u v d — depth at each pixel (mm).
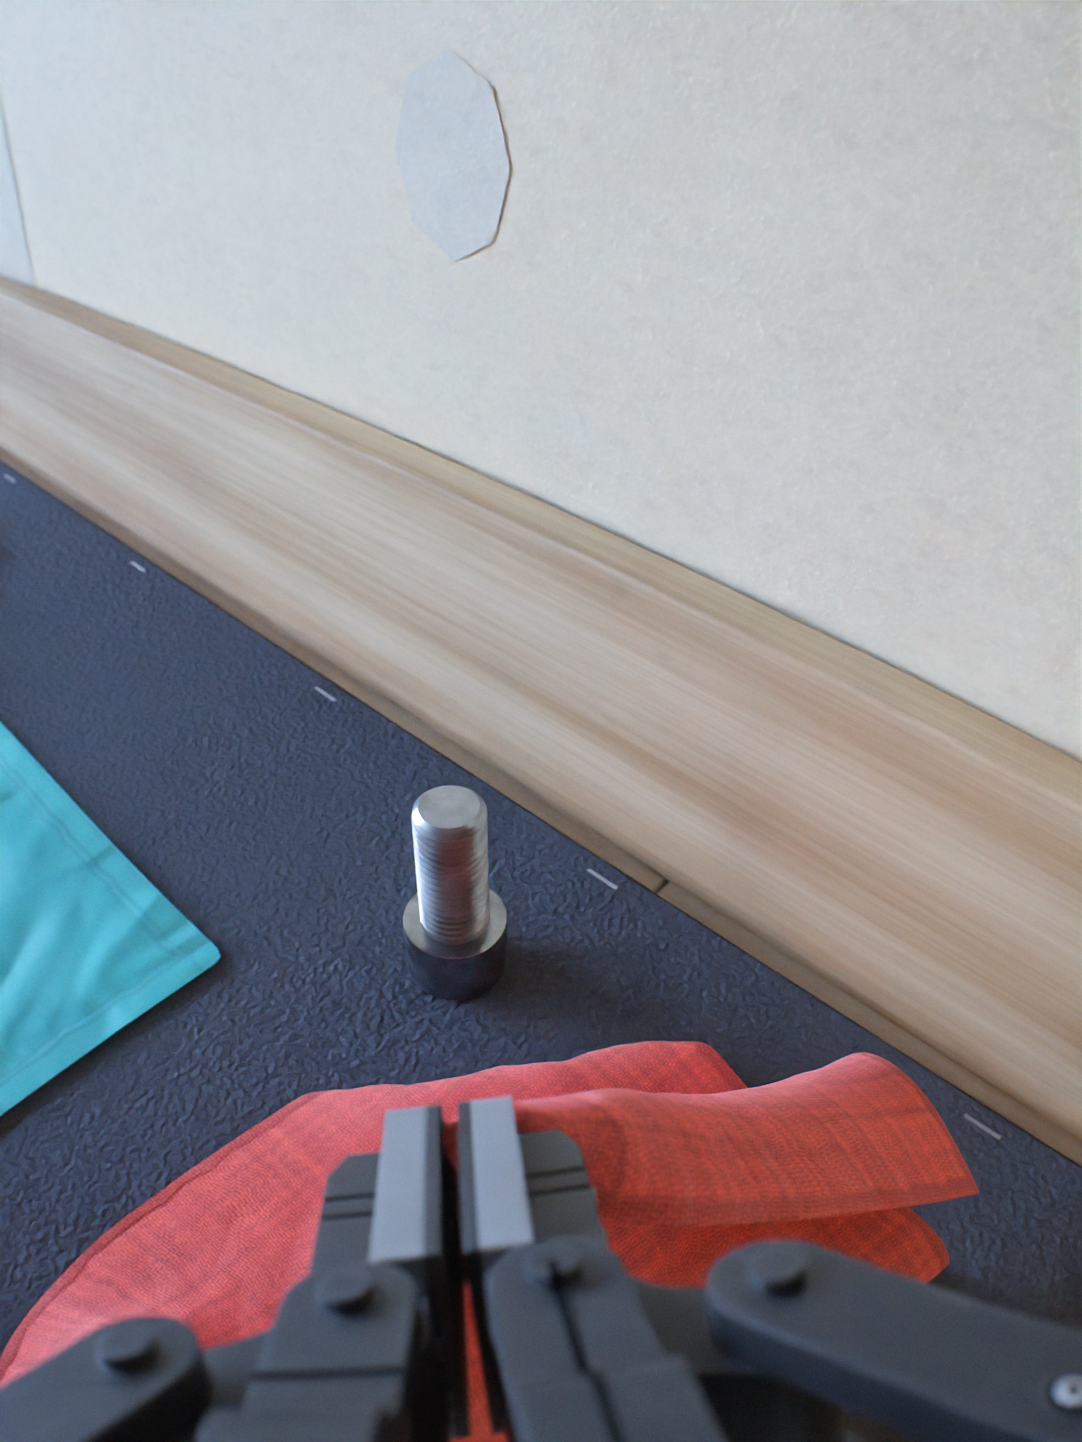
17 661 449
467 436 367
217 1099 298
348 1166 125
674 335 289
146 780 395
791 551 298
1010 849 270
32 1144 284
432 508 366
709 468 304
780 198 247
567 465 341
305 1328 86
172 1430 79
